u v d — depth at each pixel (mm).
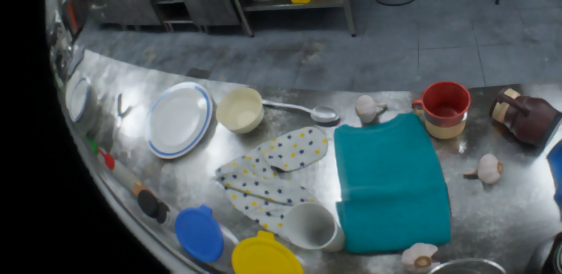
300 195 400
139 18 2274
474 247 320
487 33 2113
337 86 1799
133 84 633
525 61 1825
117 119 486
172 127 514
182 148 461
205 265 210
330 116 581
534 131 436
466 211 383
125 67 703
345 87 1789
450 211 387
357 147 505
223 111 549
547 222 328
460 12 2366
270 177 445
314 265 296
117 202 162
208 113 560
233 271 238
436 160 457
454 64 1885
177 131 507
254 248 256
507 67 1803
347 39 2196
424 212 375
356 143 513
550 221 327
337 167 467
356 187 425
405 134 523
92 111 409
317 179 453
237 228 334
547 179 403
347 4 2052
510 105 490
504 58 1876
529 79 1688
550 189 383
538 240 302
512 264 274
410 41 2121
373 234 342
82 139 300
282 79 1868
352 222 359
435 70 1857
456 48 2013
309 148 509
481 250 312
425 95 526
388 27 2282
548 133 420
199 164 446
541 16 2210
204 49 2178
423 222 358
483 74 1782
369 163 469
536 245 294
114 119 481
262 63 2012
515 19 2216
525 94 583
